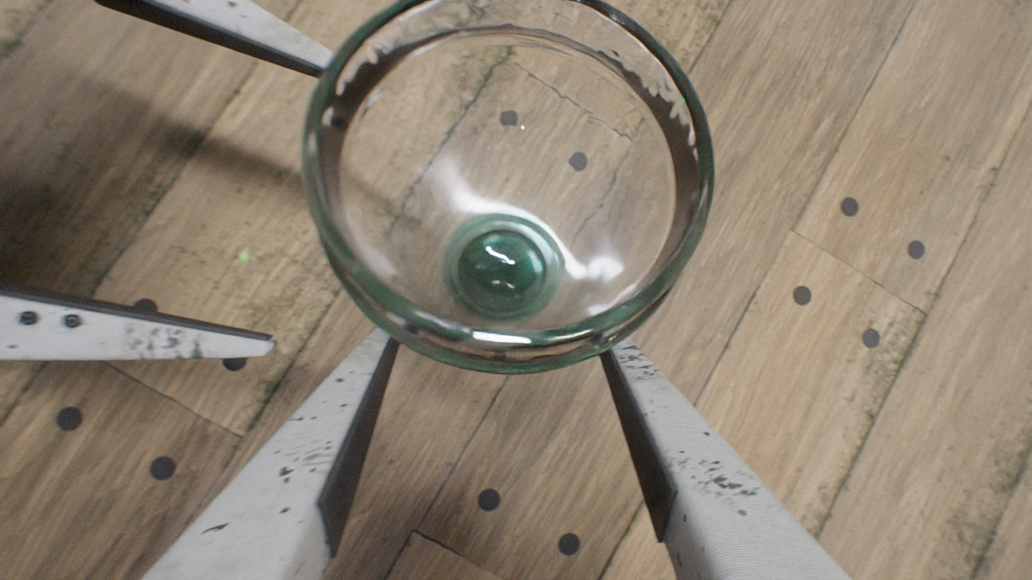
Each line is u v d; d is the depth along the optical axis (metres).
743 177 0.264
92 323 0.109
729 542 0.069
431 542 0.235
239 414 0.228
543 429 0.244
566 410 0.246
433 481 0.237
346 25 0.243
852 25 0.276
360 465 0.094
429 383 0.239
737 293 0.260
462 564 0.236
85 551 0.218
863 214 0.271
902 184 0.274
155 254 0.228
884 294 0.270
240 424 0.228
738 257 0.261
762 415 0.258
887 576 0.261
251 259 0.233
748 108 0.266
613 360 0.118
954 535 0.267
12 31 0.226
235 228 0.232
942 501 0.267
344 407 0.094
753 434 0.257
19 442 0.217
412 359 0.239
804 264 0.265
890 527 0.263
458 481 0.238
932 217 0.275
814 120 0.270
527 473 0.242
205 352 0.118
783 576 0.064
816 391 0.262
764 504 0.076
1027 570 0.271
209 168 0.233
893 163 0.274
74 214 0.225
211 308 0.229
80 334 0.108
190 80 0.234
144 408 0.224
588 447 0.246
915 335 0.270
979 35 0.285
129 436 0.223
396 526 0.234
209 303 0.229
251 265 0.232
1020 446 0.274
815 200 0.268
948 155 0.279
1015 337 0.278
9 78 0.225
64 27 0.228
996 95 0.284
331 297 0.236
